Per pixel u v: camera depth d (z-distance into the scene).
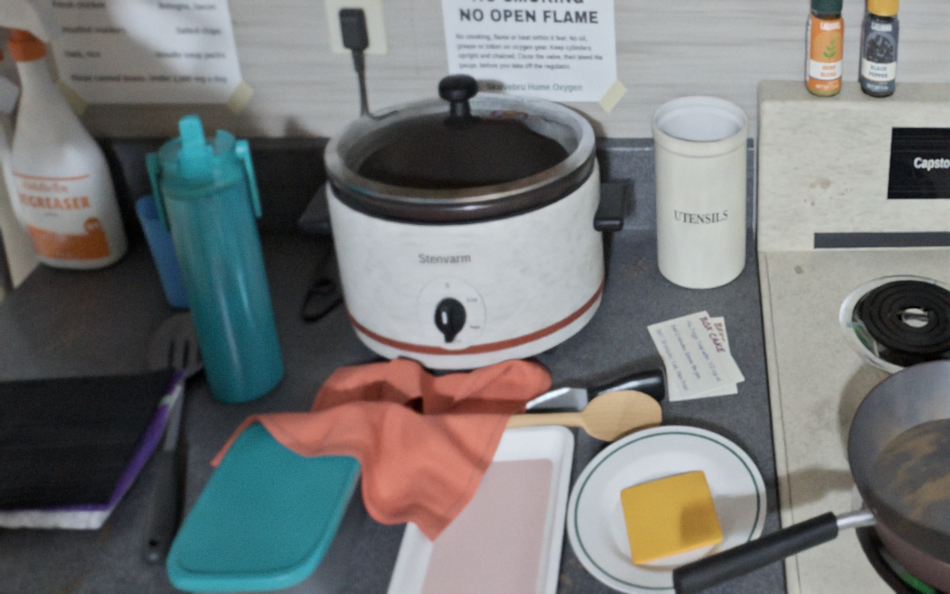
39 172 1.091
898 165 1.274
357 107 1.214
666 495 0.919
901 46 1.294
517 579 0.835
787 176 1.258
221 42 1.157
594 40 1.227
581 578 0.848
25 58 1.053
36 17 1.039
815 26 1.206
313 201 1.061
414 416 0.913
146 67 1.154
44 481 0.844
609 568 0.835
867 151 1.262
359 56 1.170
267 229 1.234
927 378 1.023
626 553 0.865
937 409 1.027
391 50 1.193
